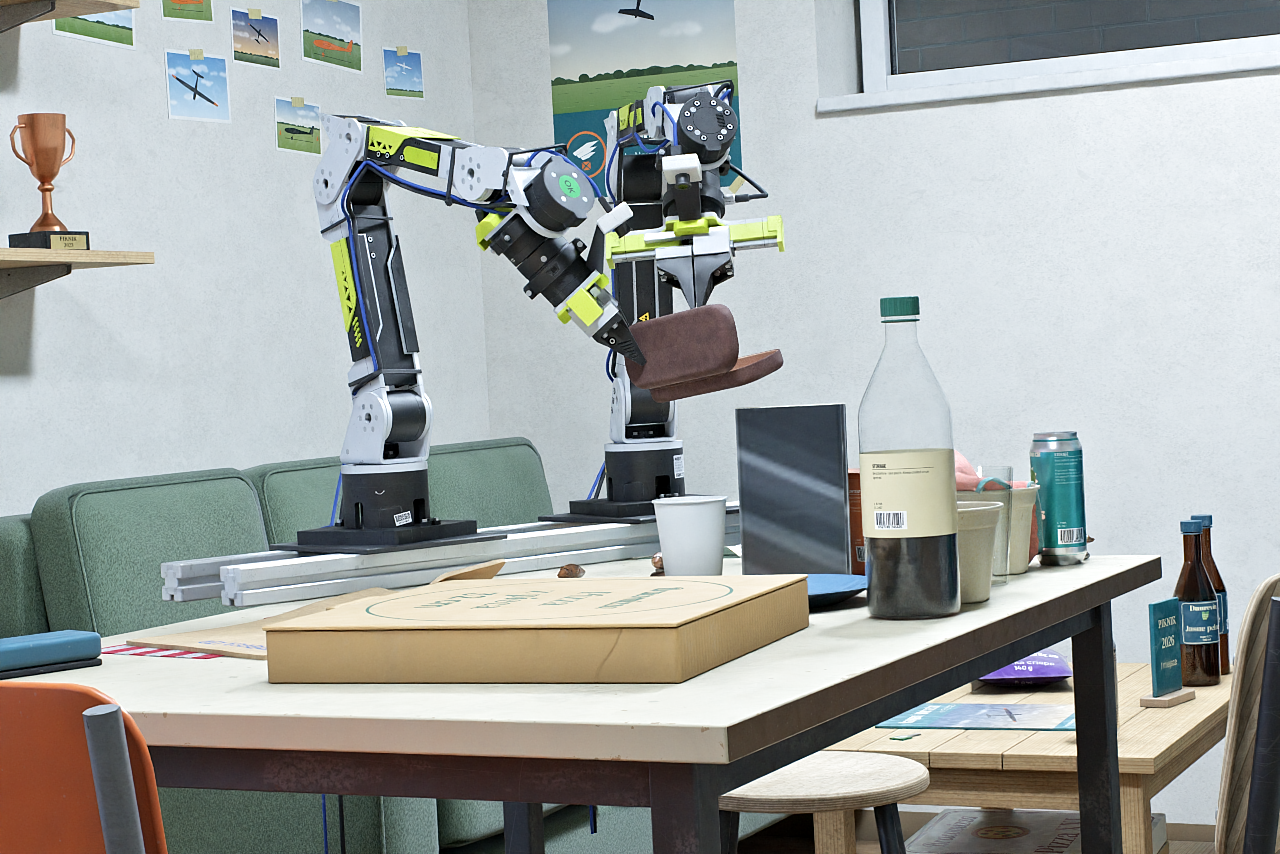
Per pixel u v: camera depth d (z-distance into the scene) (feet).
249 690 5.786
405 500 8.424
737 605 5.936
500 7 16.302
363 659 5.789
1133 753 10.089
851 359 15.299
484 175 7.890
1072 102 14.584
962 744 10.520
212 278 13.705
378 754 5.443
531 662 5.637
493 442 15.025
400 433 8.430
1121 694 11.749
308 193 14.606
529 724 5.076
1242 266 14.181
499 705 5.315
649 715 5.055
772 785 9.215
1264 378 14.156
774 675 5.579
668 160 7.989
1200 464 14.348
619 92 15.932
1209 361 14.294
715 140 8.066
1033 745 10.406
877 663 5.700
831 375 15.365
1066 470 7.866
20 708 4.311
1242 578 14.271
